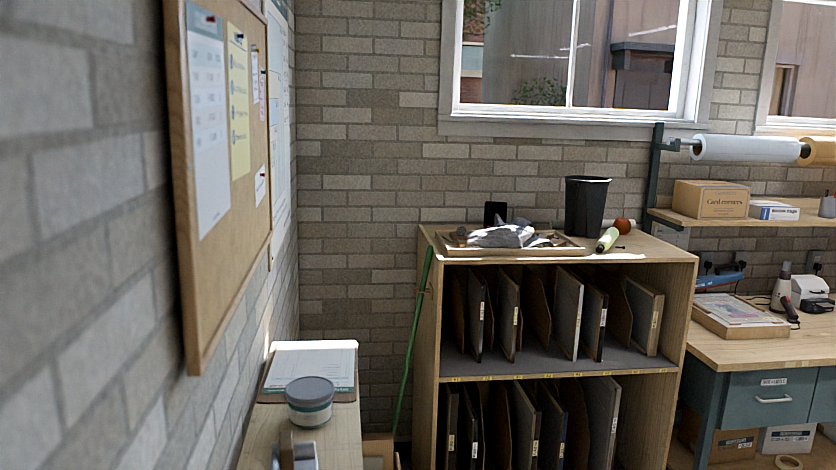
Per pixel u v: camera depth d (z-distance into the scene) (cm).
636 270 265.0
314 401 112.5
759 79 270.0
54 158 40.2
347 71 244.3
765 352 226.1
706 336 241.2
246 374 121.4
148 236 60.4
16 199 35.3
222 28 85.3
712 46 261.3
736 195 248.8
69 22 42.1
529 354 238.1
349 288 267.3
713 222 246.4
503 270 241.0
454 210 265.2
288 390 115.7
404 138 254.3
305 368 140.1
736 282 276.3
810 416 230.4
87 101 45.5
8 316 34.4
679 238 283.8
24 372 36.1
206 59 75.5
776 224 251.0
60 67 40.9
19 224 35.7
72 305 43.0
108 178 49.9
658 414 245.0
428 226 259.2
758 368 217.9
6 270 34.2
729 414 224.1
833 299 293.6
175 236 70.3
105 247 49.2
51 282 39.8
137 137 57.0
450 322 261.2
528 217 270.8
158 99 63.5
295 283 246.3
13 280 35.0
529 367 226.2
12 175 34.9
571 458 275.9
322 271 263.6
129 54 54.5
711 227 285.3
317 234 259.2
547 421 261.1
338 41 240.9
